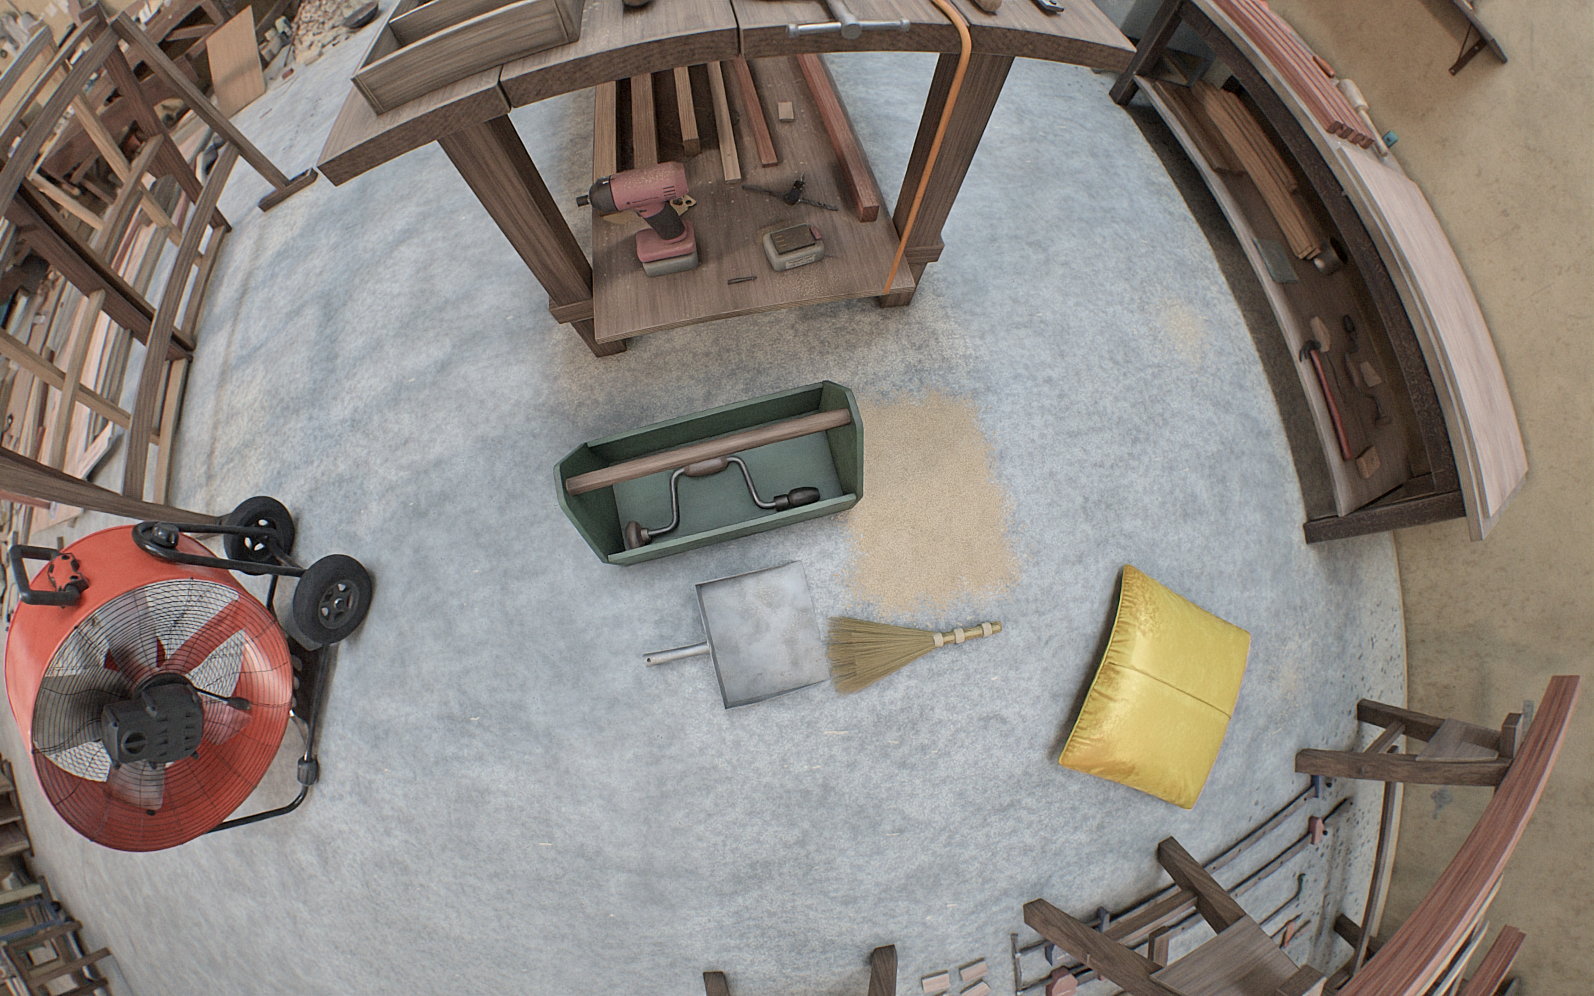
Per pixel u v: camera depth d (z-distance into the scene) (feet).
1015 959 2.533
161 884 2.052
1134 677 2.627
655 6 1.028
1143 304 3.612
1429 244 1.794
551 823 2.765
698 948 2.584
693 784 2.859
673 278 2.691
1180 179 3.998
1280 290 3.176
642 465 2.386
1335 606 3.061
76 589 0.926
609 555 2.734
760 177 2.853
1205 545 3.190
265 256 3.762
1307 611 3.061
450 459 3.273
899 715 2.965
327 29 4.660
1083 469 3.302
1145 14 3.348
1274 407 3.454
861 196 2.655
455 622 3.036
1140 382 3.456
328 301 3.587
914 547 3.163
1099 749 2.545
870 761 2.902
